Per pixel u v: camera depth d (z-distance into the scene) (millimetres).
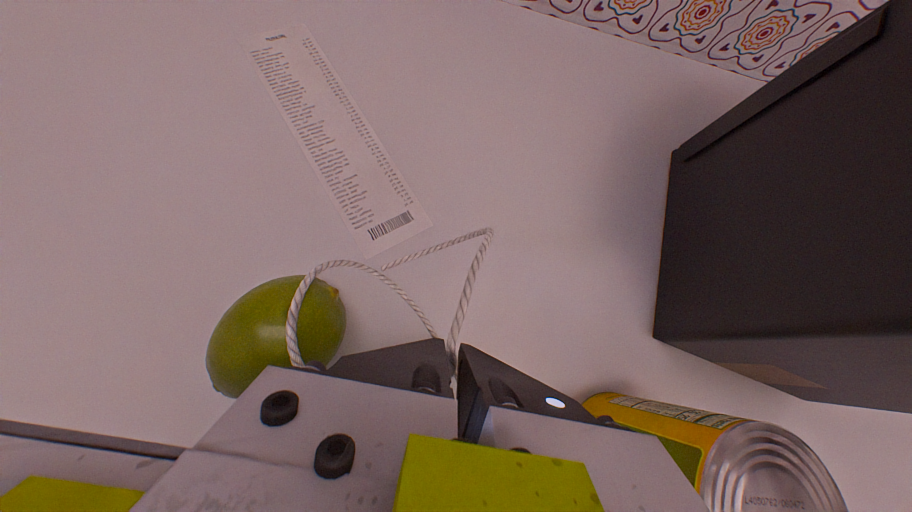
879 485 254
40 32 220
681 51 378
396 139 257
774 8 326
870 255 143
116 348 174
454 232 242
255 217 213
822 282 157
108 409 166
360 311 209
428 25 305
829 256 158
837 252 156
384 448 54
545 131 295
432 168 255
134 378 172
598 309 248
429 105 275
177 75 232
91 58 222
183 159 214
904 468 265
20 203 186
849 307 143
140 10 242
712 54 378
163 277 190
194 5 254
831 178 171
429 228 238
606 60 348
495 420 66
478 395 85
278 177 225
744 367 231
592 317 245
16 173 190
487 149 274
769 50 368
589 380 228
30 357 165
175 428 169
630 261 270
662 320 245
